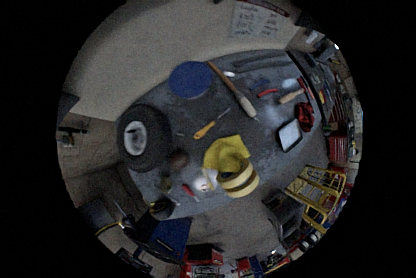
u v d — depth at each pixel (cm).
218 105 33.1
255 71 34.1
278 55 34.3
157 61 22.7
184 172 31.7
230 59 34.6
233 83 33.7
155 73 27.3
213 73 34.1
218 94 33.4
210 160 30.5
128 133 26.1
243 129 32.5
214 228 107.8
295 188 109.2
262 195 111.5
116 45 7.5
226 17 13.8
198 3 7.0
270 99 33.2
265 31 20.3
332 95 33.4
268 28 18.0
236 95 31.1
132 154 25.1
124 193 102.2
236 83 33.7
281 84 33.7
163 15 7.8
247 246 98.8
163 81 34.2
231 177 21.5
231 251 98.1
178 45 20.8
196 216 110.4
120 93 23.3
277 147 31.9
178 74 27.7
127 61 14.9
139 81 25.6
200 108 33.1
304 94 33.4
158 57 21.4
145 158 23.8
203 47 26.0
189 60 30.0
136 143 25.5
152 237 36.2
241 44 29.2
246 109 30.5
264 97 33.2
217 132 32.5
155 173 31.7
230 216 109.7
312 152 113.6
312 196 103.8
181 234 68.5
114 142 52.3
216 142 31.1
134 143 25.3
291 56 38.1
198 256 64.0
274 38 24.8
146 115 24.6
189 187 31.3
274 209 76.9
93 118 19.9
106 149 49.7
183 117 33.0
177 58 26.2
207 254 68.4
